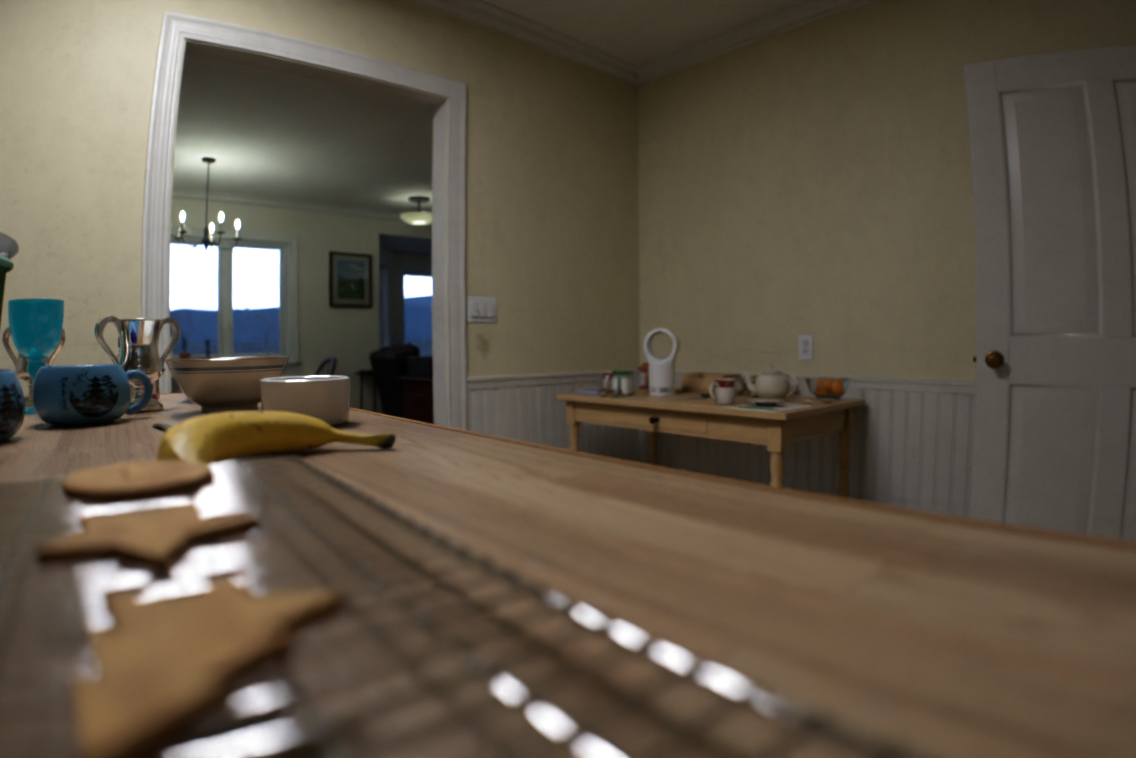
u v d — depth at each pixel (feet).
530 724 0.376
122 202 5.657
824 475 8.683
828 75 8.322
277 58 6.699
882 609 0.532
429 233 24.107
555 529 0.812
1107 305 5.631
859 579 0.608
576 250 10.188
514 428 9.388
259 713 0.368
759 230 9.358
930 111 7.298
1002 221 6.293
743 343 9.671
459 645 0.379
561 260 9.966
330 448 1.455
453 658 0.462
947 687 0.391
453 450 1.437
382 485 1.066
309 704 0.308
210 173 16.129
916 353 7.658
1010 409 6.364
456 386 8.629
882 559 0.663
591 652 0.475
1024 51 6.325
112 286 5.647
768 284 9.287
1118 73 5.289
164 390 6.043
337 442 1.549
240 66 9.840
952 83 7.045
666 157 10.676
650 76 10.733
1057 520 6.030
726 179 9.762
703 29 9.325
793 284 8.969
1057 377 6.005
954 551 0.673
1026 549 0.658
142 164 5.766
